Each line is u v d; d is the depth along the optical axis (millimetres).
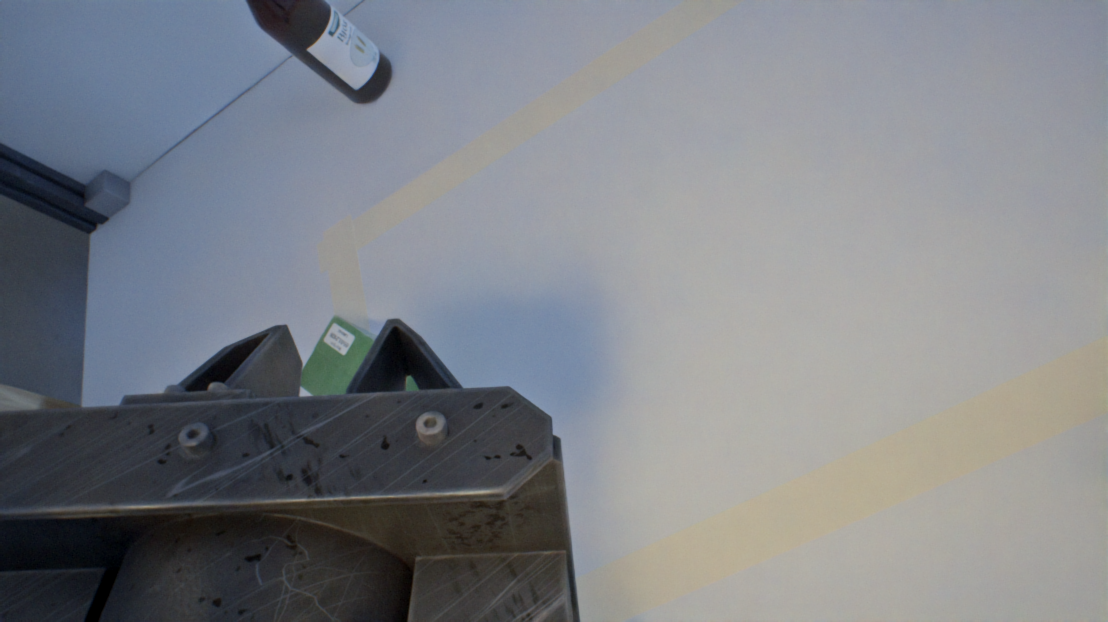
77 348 1549
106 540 144
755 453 517
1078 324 452
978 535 440
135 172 1041
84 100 937
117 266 990
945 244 504
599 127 681
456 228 722
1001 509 439
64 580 150
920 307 498
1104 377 436
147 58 915
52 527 142
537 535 144
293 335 780
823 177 562
